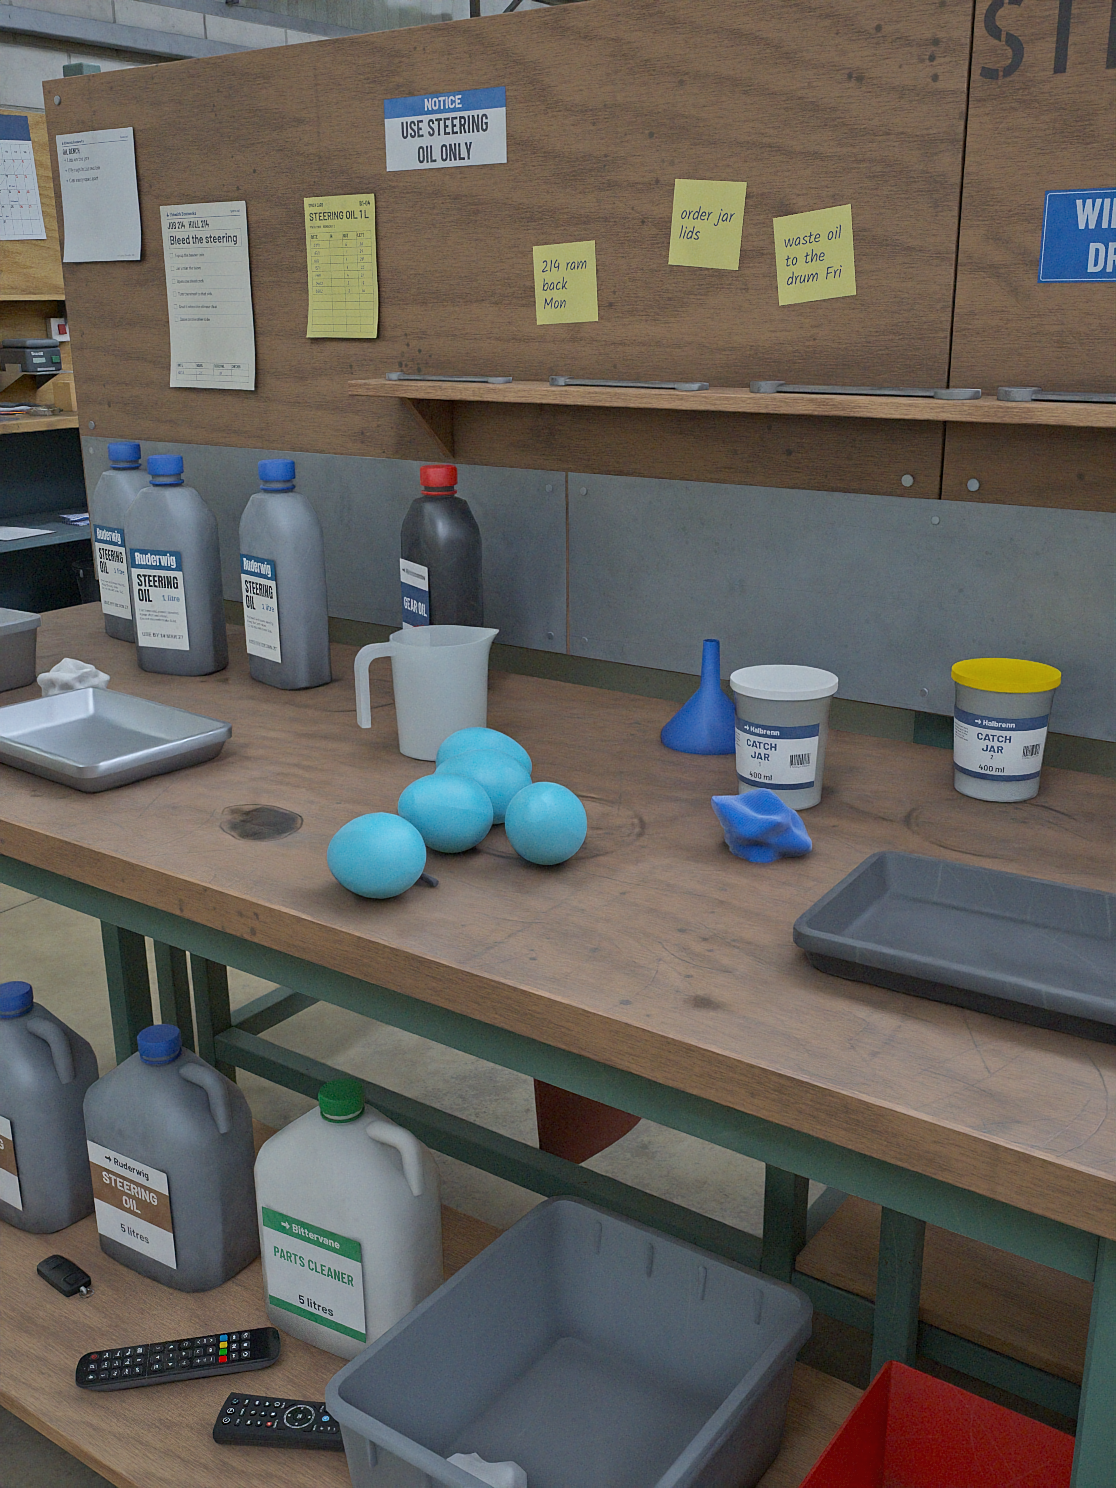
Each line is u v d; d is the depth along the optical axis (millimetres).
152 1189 1632
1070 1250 750
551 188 1407
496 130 1427
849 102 1218
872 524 1301
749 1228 2093
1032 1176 701
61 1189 1762
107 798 1203
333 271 1591
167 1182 1620
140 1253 1680
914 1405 1322
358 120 1523
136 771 1234
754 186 1286
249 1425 1437
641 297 1380
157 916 1148
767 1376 1305
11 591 5463
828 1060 782
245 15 6002
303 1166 1519
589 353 1430
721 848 1082
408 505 1616
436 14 7138
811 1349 1852
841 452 1301
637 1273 1508
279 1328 1606
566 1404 1487
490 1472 1326
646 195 1350
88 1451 1437
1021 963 886
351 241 1564
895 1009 837
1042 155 1140
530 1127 2352
